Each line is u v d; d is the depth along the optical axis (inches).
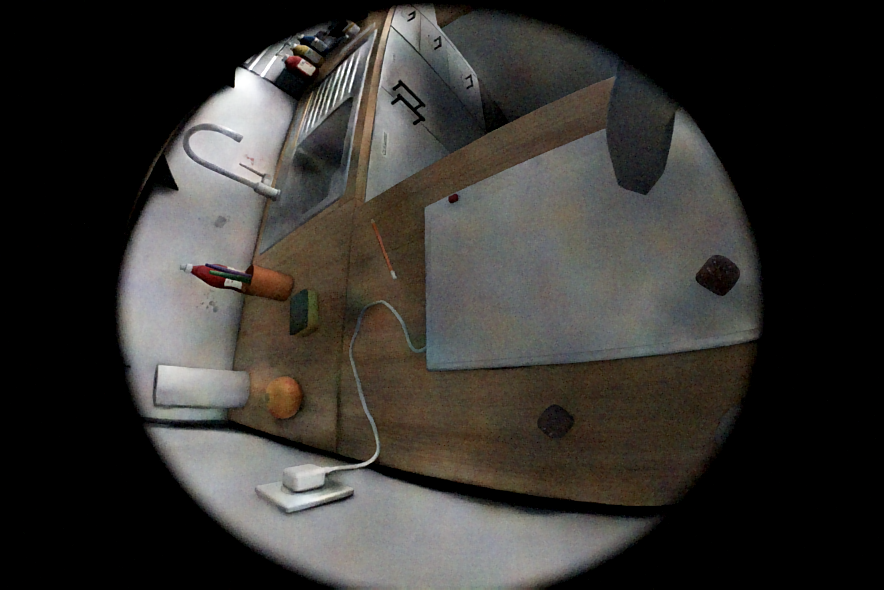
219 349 32.80
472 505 10.93
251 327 32.27
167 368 23.55
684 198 8.85
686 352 8.56
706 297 7.94
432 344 14.17
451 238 15.08
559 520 9.00
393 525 9.23
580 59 38.67
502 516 9.75
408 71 37.61
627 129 4.04
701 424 7.73
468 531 8.73
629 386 9.40
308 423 20.51
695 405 8.01
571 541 7.43
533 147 14.22
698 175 8.62
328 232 25.57
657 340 8.58
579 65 39.85
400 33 38.66
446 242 15.23
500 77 42.96
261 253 36.00
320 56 47.39
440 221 15.90
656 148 4.08
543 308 11.20
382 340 17.64
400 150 31.59
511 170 13.78
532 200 12.64
